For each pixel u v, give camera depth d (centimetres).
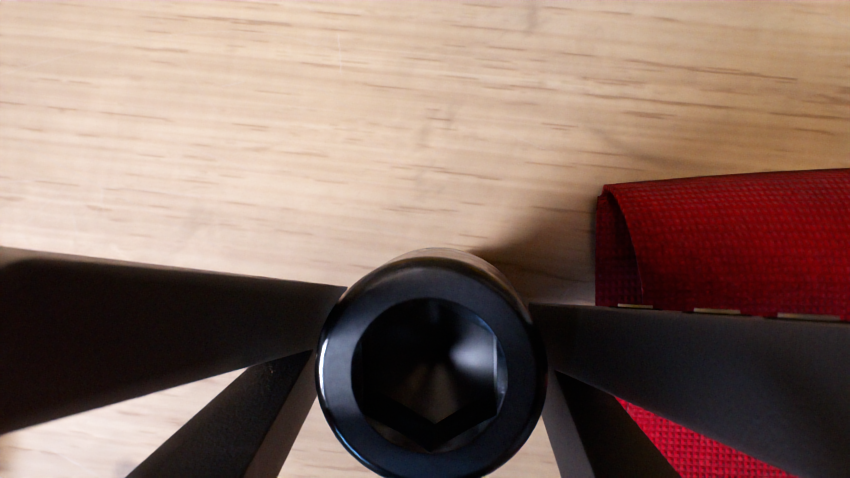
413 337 8.7
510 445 7.4
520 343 7.4
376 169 13.5
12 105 14.1
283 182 13.7
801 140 12.7
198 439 7.0
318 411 13.8
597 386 7.0
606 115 13.0
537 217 13.2
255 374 8.1
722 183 11.8
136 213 14.0
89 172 14.0
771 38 12.7
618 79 13.0
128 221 14.0
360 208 13.6
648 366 5.7
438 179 13.4
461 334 8.6
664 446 12.4
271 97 13.6
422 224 13.5
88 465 14.3
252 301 6.2
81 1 13.9
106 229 14.1
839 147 12.7
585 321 7.5
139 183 13.9
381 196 13.5
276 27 13.5
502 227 13.3
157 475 6.5
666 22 12.9
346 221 13.6
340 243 13.6
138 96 13.9
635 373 6.0
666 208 11.4
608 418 7.8
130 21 13.8
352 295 7.5
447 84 13.3
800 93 12.7
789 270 10.8
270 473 7.5
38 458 14.4
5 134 14.2
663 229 11.1
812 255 10.9
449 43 13.2
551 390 8.7
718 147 12.9
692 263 10.8
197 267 13.9
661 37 12.9
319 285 8.6
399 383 8.7
